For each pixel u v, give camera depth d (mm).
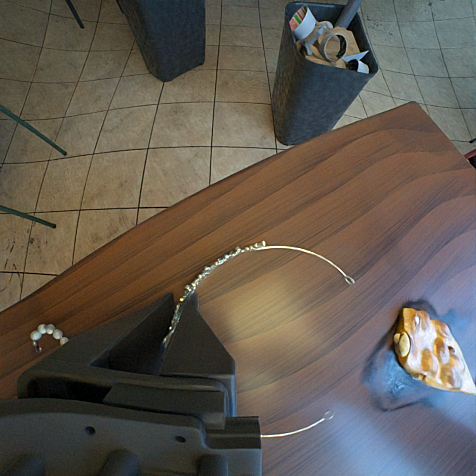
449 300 148
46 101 1037
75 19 1202
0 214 870
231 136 1022
